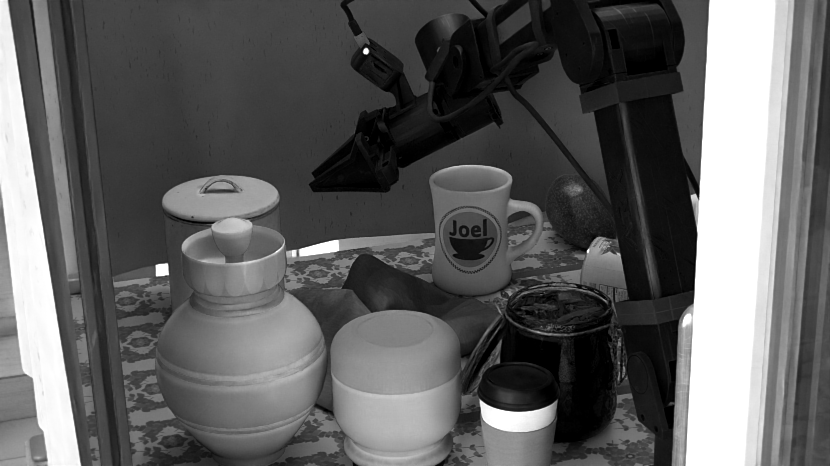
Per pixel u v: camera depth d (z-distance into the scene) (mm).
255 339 1233
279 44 1661
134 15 1613
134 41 1623
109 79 1623
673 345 1185
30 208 1085
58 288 973
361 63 1481
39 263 1095
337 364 1244
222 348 1228
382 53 1500
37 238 1087
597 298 1348
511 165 1793
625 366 1329
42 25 1583
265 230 1288
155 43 1630
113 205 1670
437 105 1503
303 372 1251
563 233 1722
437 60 1489
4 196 1419
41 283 1102
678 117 1847
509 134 1776
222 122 1665
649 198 1194
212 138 1673
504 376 1223
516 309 1328
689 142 1857
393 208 1777
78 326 1577
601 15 1194
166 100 1657
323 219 1763
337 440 1345
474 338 1480
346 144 1559
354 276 1560
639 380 1205
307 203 1744
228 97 1656
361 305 1470
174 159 1684
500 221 1606
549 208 1725
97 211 950
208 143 1675
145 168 1679
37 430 3136
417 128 1501
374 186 1512
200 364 1229
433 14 1695
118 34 1613
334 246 1935
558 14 1223
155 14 1619
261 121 1683
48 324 1108
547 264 1699
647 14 1204
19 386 3154
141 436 1360
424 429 1241
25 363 1475
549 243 1756
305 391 1257
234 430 1249
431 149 1516
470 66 1429
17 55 905
